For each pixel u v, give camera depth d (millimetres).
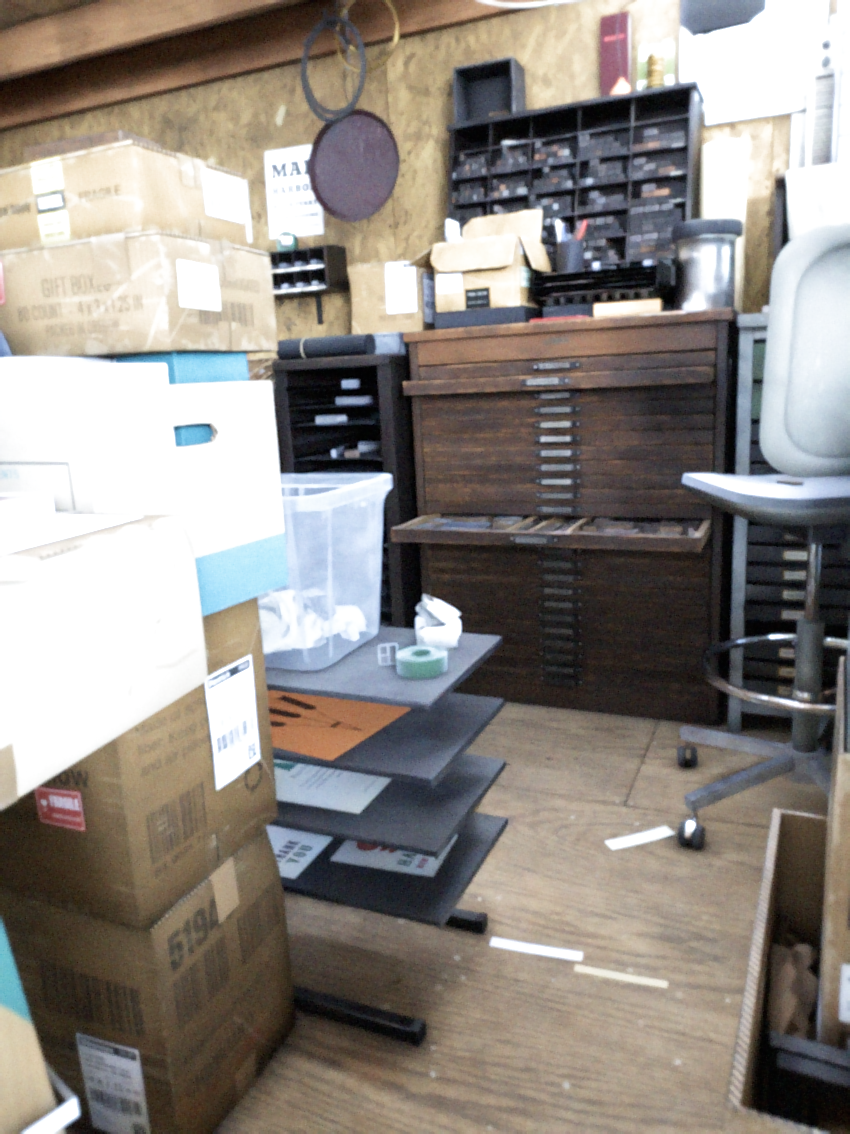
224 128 3132
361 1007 1318
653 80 2411
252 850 1194
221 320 1019
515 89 2553
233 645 1120
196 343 982
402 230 2940
